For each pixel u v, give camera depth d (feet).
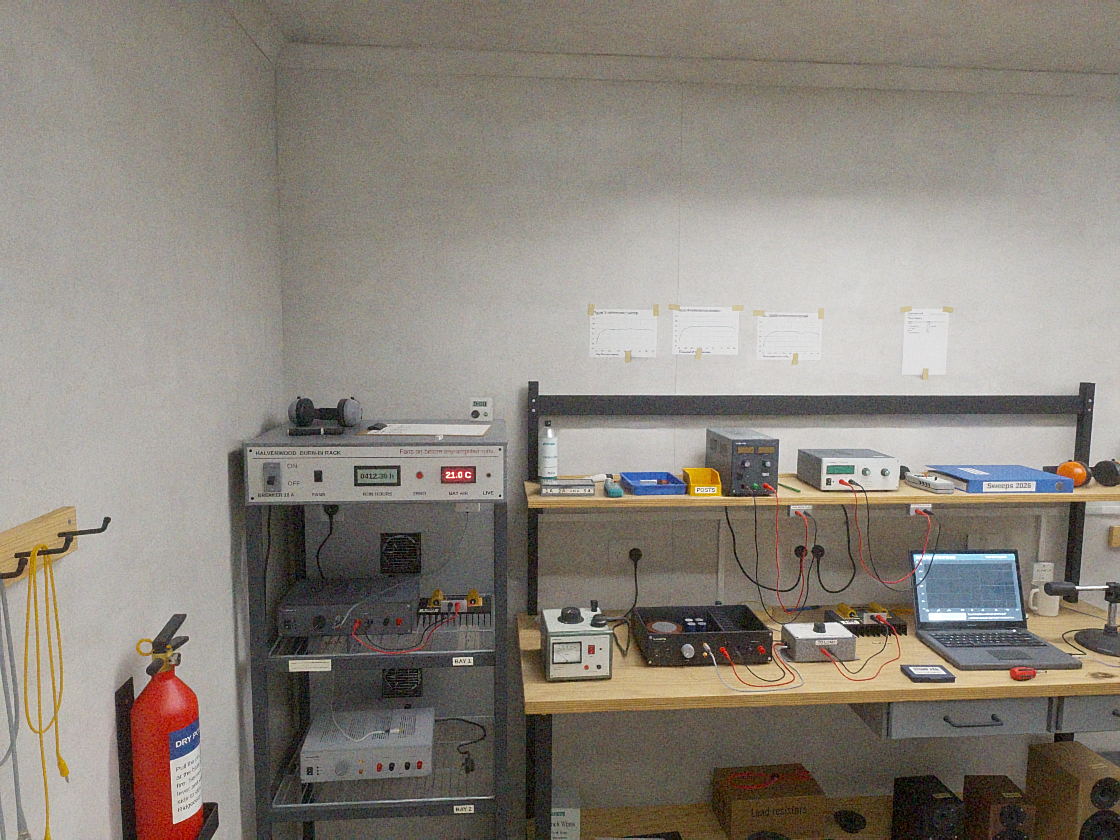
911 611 8.255
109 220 4.213
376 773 6.789
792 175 7.984
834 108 7.948
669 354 8.074
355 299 7.750
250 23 6.574
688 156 7.875
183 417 5.225
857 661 7.013
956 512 8.479
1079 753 7.829
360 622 6.652
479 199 7.748
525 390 7.988
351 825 8.326
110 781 4.214
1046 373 8.444
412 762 6.817
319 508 7.655
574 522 8.179
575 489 7.158
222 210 5.994
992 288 8.291
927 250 8.187
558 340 7.962
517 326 7.912
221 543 5.959
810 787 8.033
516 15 6.618
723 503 7.149
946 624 7.580
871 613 7.553
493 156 7.715
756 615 7.994
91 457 4.019
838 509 8.409
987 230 8.219
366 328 7.788
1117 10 6.423
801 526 8.394
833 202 8.050
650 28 6.881
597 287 7.938
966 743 8.835
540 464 7.688
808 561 8.443
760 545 8.378
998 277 8.284
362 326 7.783
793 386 8.222
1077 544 8.510
